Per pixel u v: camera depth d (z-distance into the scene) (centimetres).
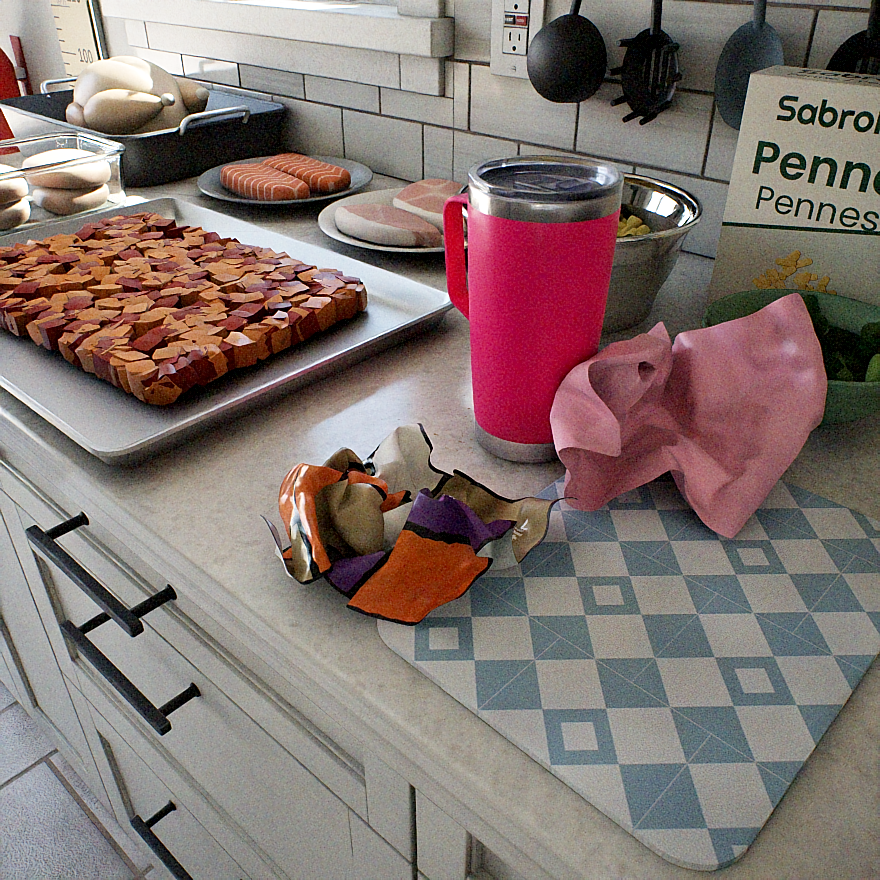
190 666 62.8
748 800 31.5
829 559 43.5
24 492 75.6
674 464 44.8
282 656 40.8
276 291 68.9
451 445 53.7
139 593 64.0
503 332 46.7
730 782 32.2
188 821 85.4
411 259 83.1
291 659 40.2
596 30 79.6
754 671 37.0
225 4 112.4
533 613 40.1
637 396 48.0
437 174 103.6
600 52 79.9
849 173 58.2
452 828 43.2
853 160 57.7
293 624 40.0
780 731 34.2
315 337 67.2
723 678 36.6
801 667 37.2
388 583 39.3
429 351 65.4
